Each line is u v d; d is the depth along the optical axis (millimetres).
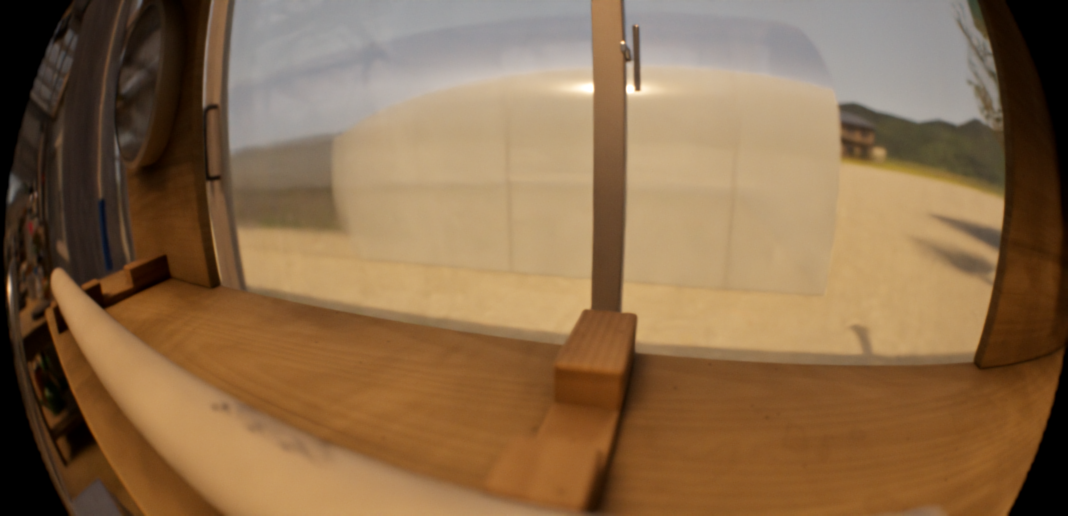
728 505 105
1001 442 74
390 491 69
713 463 124
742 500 106
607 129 470
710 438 137
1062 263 76
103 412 111
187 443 75
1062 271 76
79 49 627
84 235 701
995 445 76
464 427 149
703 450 131
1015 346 116
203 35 228
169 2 207
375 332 222
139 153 242
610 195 490
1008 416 85
